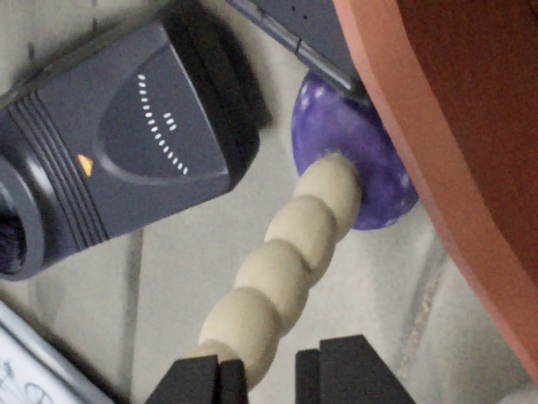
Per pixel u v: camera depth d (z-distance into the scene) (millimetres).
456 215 85
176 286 353
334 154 258
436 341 297
